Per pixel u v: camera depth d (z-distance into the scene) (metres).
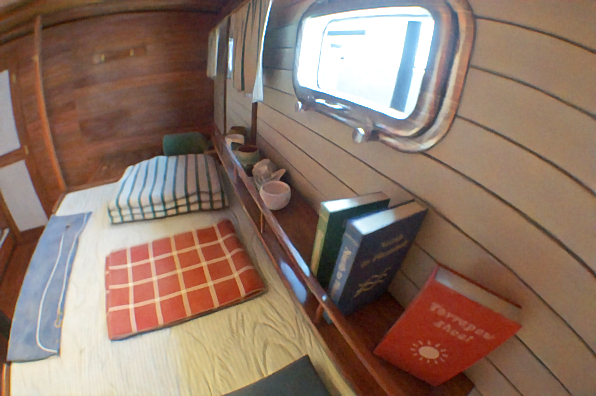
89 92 1.223
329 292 0.327
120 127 1.549
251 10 0.548
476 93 0.221
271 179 0.675
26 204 1.176
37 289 0.519
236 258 0.934
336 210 0.306
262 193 0.564
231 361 0.618
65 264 0.693
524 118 0.177
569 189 0.144
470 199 0.260
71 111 1.190
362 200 0.338
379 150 0.389
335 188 0.529
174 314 0.680
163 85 1.587
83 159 1.454
